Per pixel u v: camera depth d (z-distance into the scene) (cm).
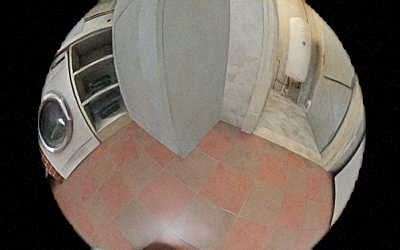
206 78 42.7
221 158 55.4
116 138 63.1
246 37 37.7
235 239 21.8
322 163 40.4
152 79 25.7
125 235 16.5
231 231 25.2
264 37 30.9
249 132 70.6
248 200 36.0
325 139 44.0
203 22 23.7
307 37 47.1
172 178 45.2
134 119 62.3
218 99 64.3
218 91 59.4
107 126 56.7
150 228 24.1
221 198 38.0
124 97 53.7
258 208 32.0
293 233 13.3
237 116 72.6
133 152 55.1
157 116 37.9
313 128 72.1
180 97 34.1
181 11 15.1
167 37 18.5
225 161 53.8
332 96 35.1
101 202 24.7
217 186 42.8
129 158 51.3
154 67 22.4
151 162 51.2
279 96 154.9
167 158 54.3
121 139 62.8
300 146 59.3
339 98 23.3
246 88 57.2
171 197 37.6
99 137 54.5
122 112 69.7
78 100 28.5
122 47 25.9
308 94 133.2
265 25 25.5
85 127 39.4
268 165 50.0
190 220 29.9
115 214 23.5
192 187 42.2
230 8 27.8
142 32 17.2
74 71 18.7
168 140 42.3
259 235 20.8
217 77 51.1
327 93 43.7
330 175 27.9
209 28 27.7
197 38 26.6
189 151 57.6
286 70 126.6
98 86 48.7
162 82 25.3
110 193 31.3
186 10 15.8
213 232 25.5
